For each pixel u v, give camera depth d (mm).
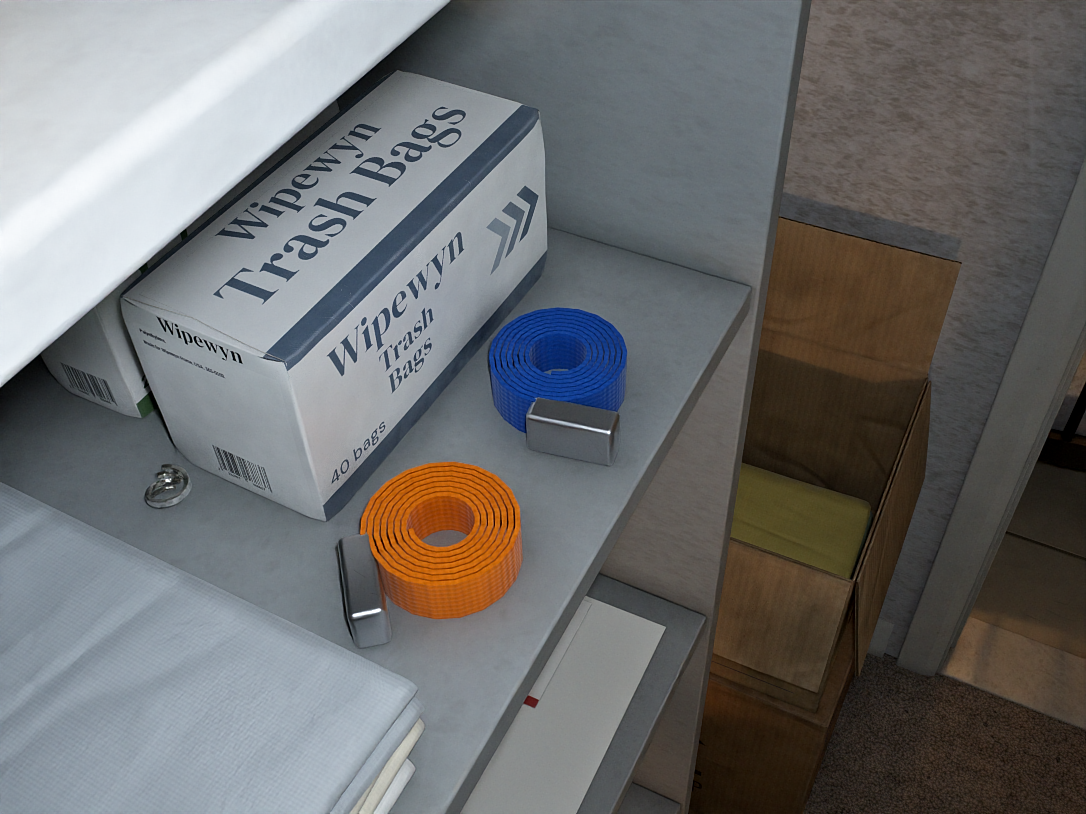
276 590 506
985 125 1095
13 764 370
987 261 1192
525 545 520
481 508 503
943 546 1489
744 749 1358
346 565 483
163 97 163
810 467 1445
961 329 1264
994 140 1101
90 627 407
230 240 510
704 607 878
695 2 542
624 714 827
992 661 1701
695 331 617
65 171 151
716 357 614
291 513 535
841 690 1278
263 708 383
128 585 420
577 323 586
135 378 562
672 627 876
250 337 466
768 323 1315
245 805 359
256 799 360
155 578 422
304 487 515
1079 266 1134
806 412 1384
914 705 1658
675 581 872
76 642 402
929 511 1476
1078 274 1140
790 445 1435
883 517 1137
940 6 1039
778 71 546
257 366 464
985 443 1341
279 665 395
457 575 479
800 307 1279
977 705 1657
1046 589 1792
